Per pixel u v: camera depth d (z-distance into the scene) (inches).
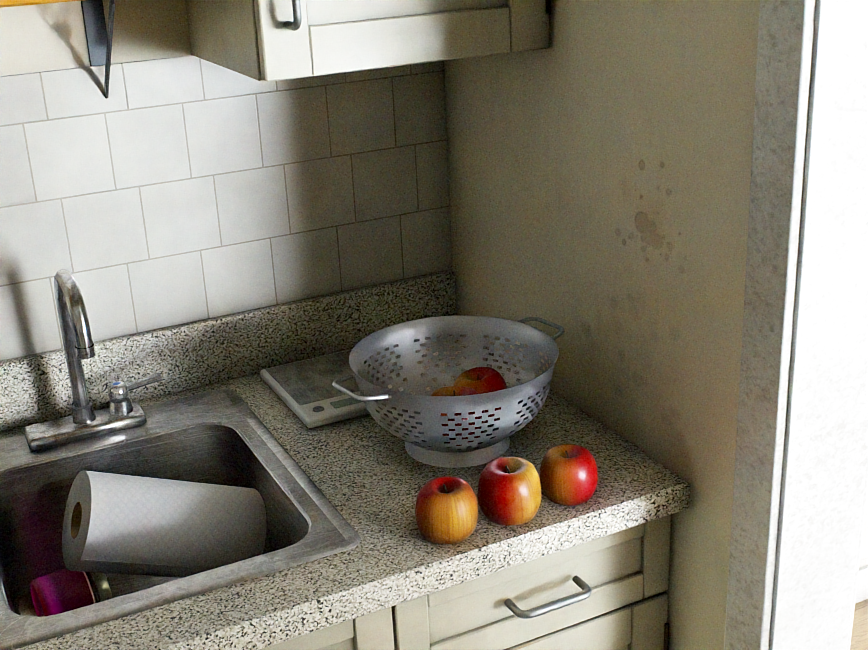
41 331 63.44
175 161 63.92
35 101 59.59
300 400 64.02
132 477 56.93
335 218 69.42
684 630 58.54
